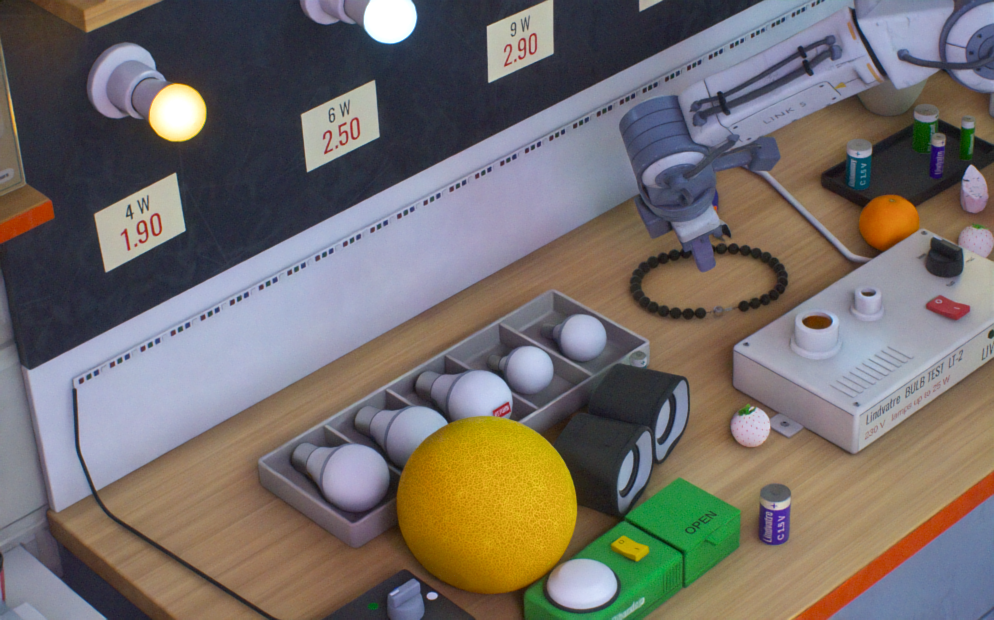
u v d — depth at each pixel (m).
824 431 2.044
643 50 2.306
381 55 2.050
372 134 2.083
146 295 1.970
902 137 2.468
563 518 1.843
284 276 2.080
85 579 2.021
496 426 1.854
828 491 1.992
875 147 2.441
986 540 2.085
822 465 2.022
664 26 2.313
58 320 1.911
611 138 2.334
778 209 2.370
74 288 1.909
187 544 1.966
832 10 2.513
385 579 1.920
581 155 2.312
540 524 1.823
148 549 1.962
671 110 1.934
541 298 2.208
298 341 2.133
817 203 2.377
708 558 1.902
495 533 1.812
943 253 2.168
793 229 2.338
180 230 1.966
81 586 2.036
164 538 1.973
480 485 1.814
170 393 2.044
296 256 2.086
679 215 2.020
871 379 2.038
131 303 1.961
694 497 1.927
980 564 2.097
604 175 2.351
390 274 2.185
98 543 1.970
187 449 2.076
